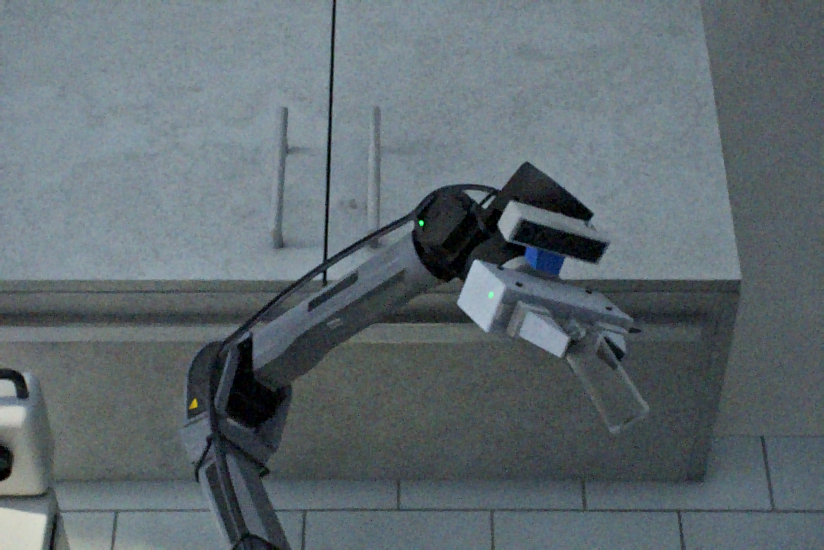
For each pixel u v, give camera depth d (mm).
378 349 1926
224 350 1763
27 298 1866
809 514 2069
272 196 1861
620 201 1915
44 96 2011
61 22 2086
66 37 2070
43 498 1914
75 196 1918
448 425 2021
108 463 2071
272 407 1789
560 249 1552
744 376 2193
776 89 2500
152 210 1906
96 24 2084
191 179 1934
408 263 1679
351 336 1748
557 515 2067
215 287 1855
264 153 1958
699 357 1935
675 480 2096
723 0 2613
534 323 1476
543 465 2075
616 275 1851
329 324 1734
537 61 2048
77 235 1884
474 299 1521
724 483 2095
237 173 1939
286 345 1746
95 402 1990
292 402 1991
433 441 2042
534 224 1530
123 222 1895
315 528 2056
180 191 1923
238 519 1605
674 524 2060
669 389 1975
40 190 1923
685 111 1998
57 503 1943
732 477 2100
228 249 1872
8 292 1862
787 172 2403
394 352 1929
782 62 2533
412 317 1882
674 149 1962
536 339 1474
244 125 1984
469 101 2008
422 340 1895
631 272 1854
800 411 2161
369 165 1888
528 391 1977
